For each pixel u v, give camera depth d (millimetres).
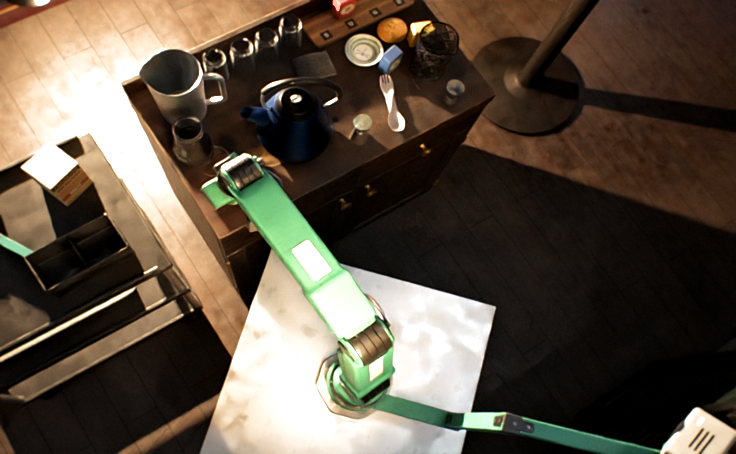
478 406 2420
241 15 2760
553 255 2610
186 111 1553
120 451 2257
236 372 1600
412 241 2567
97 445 2255
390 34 1739
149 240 1618
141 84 1631
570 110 2770
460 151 2692
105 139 2554
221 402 1578
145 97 1654
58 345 1854
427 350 1662
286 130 1506
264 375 1605
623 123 2804
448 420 1499
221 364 2369
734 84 2914
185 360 2360
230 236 1603
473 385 1649
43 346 1849
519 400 2441
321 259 1060
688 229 2700
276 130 1519
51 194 1624
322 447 1573
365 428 1595
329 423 1590
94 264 1505
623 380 2501
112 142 2553
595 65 2868
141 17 2711
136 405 2303
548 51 2476
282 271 1679
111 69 2635
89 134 1677
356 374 1142
